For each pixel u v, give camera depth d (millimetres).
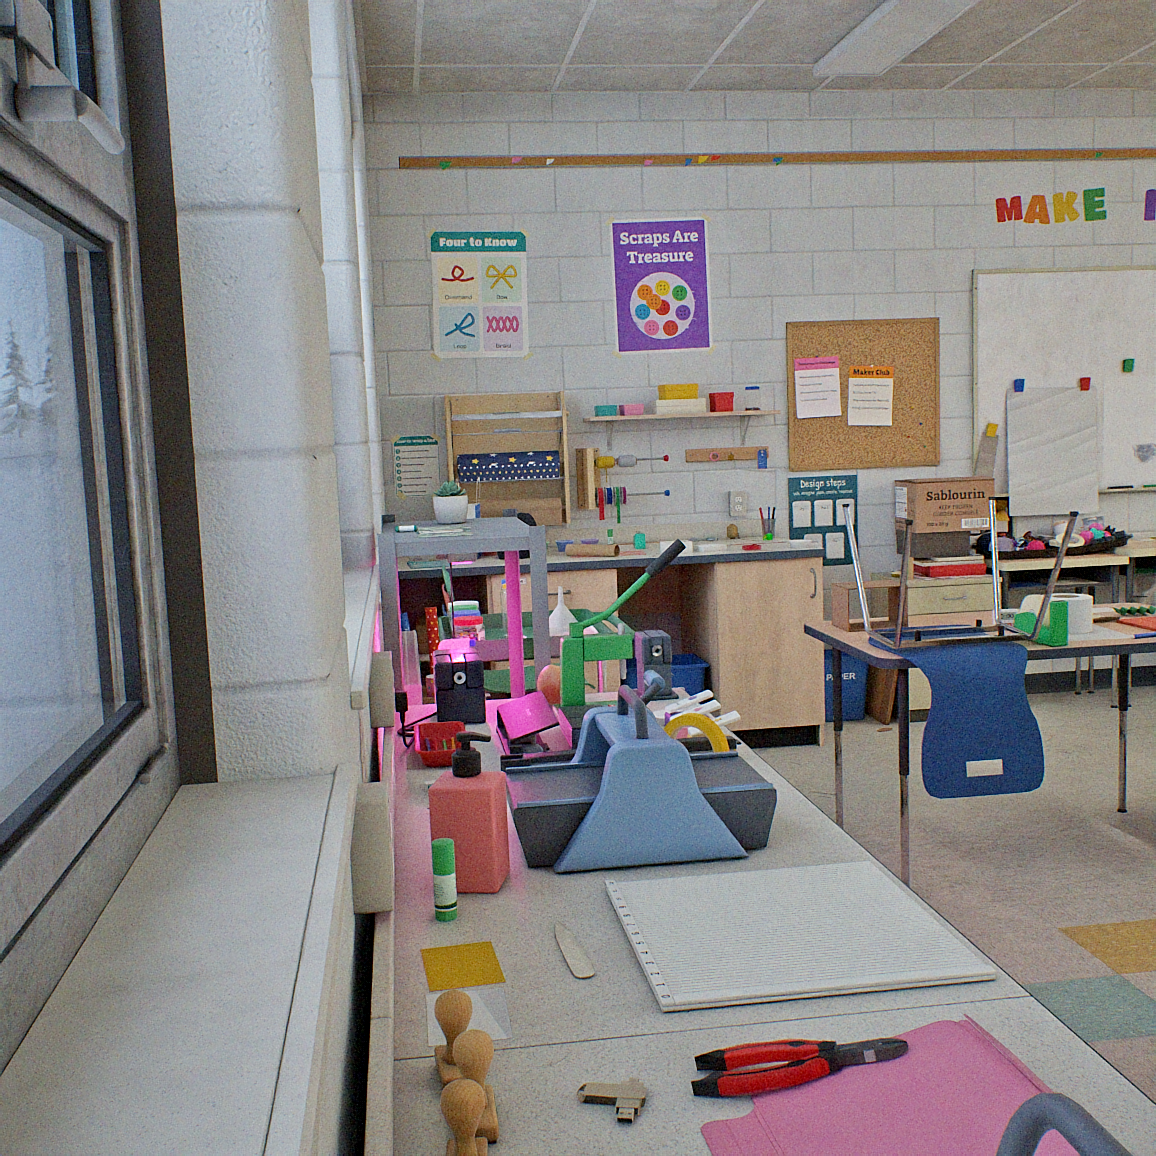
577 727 2140
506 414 5732
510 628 3314
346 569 2889
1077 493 6285
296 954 729
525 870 1571
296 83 1129
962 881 3875
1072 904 3660
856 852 1589
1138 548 5947
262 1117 554
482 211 5811
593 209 5876
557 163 5824
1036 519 6333
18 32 651
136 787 933
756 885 1469
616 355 5962
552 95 5798
